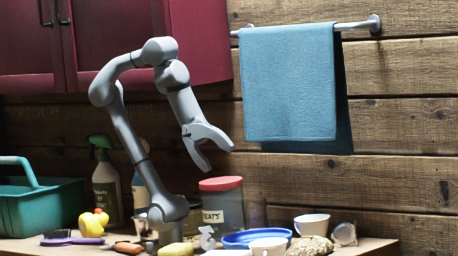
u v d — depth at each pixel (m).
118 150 4.058
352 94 3.334
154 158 3.937
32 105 4.357
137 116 3.967
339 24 3.229
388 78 3.242
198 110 3.352
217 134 3.324
